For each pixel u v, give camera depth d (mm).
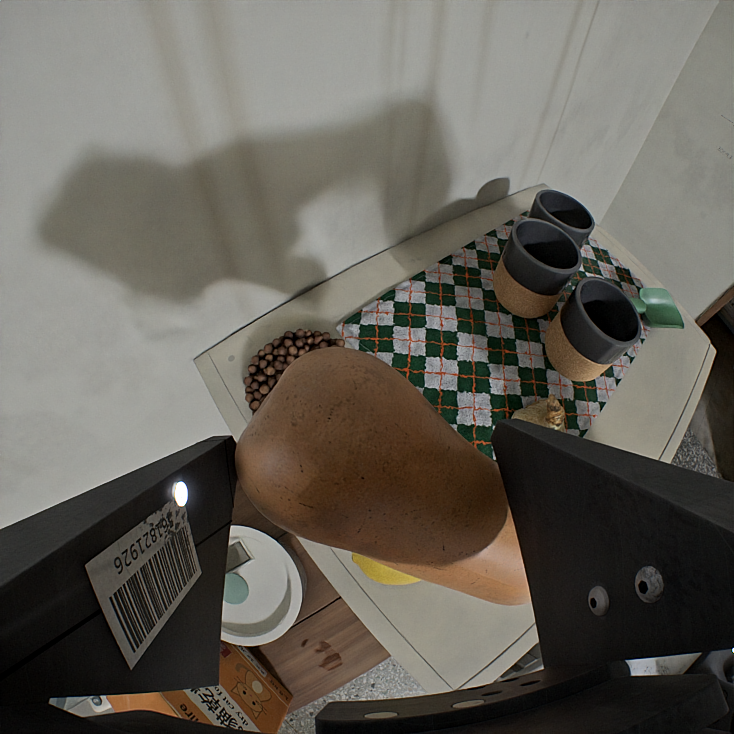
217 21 116
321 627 508
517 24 207
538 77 287
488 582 93
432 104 261
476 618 232
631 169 763
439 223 435
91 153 133
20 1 53
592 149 520
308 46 160
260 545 482
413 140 290
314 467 75
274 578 460
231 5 111
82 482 338
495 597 99
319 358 89
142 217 192
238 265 290
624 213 885
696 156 552
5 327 158
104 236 180
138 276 225
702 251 693
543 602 65
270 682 426
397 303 364
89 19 76
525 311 343
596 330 254
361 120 240
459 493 87
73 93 99
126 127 136
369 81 209
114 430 325
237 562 461
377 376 88
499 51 232
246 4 115
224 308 318
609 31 254
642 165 721
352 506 77
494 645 220
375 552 89
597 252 425
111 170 151
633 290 395
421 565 90
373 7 152
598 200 795
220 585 75
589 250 425
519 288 323
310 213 295
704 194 594
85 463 322
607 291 289
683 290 824
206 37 121
